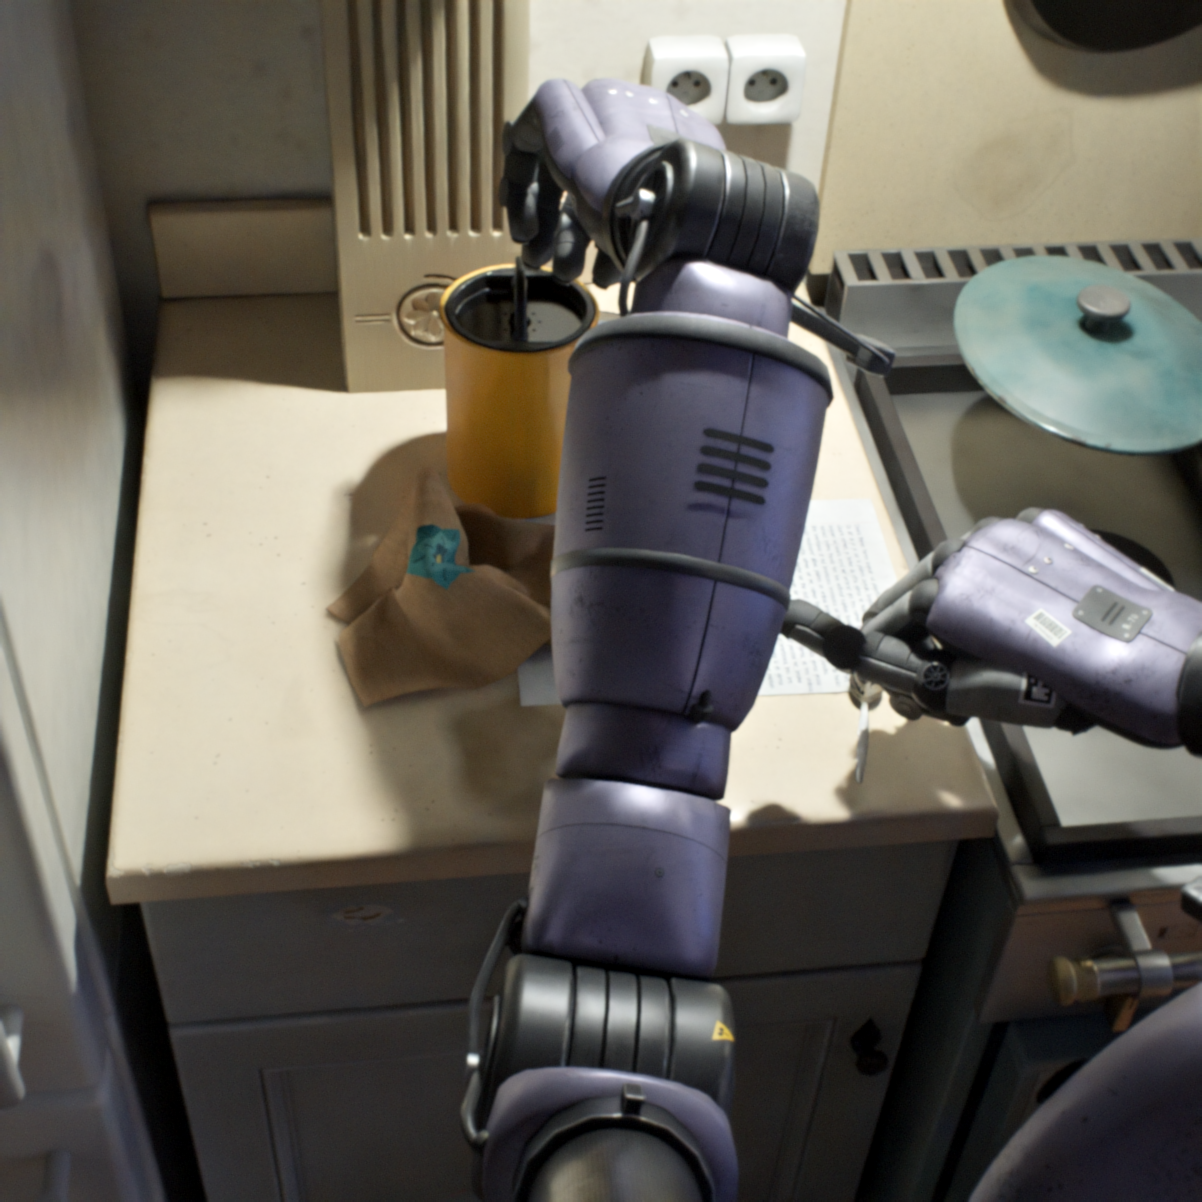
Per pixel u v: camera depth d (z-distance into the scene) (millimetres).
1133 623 1063
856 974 1354
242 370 1517
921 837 1214
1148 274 1634
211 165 1523
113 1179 1316
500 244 1417
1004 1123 1341
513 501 1374
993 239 1657
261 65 1466
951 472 1526
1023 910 1201
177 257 1556
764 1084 1470
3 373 1030
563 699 918
